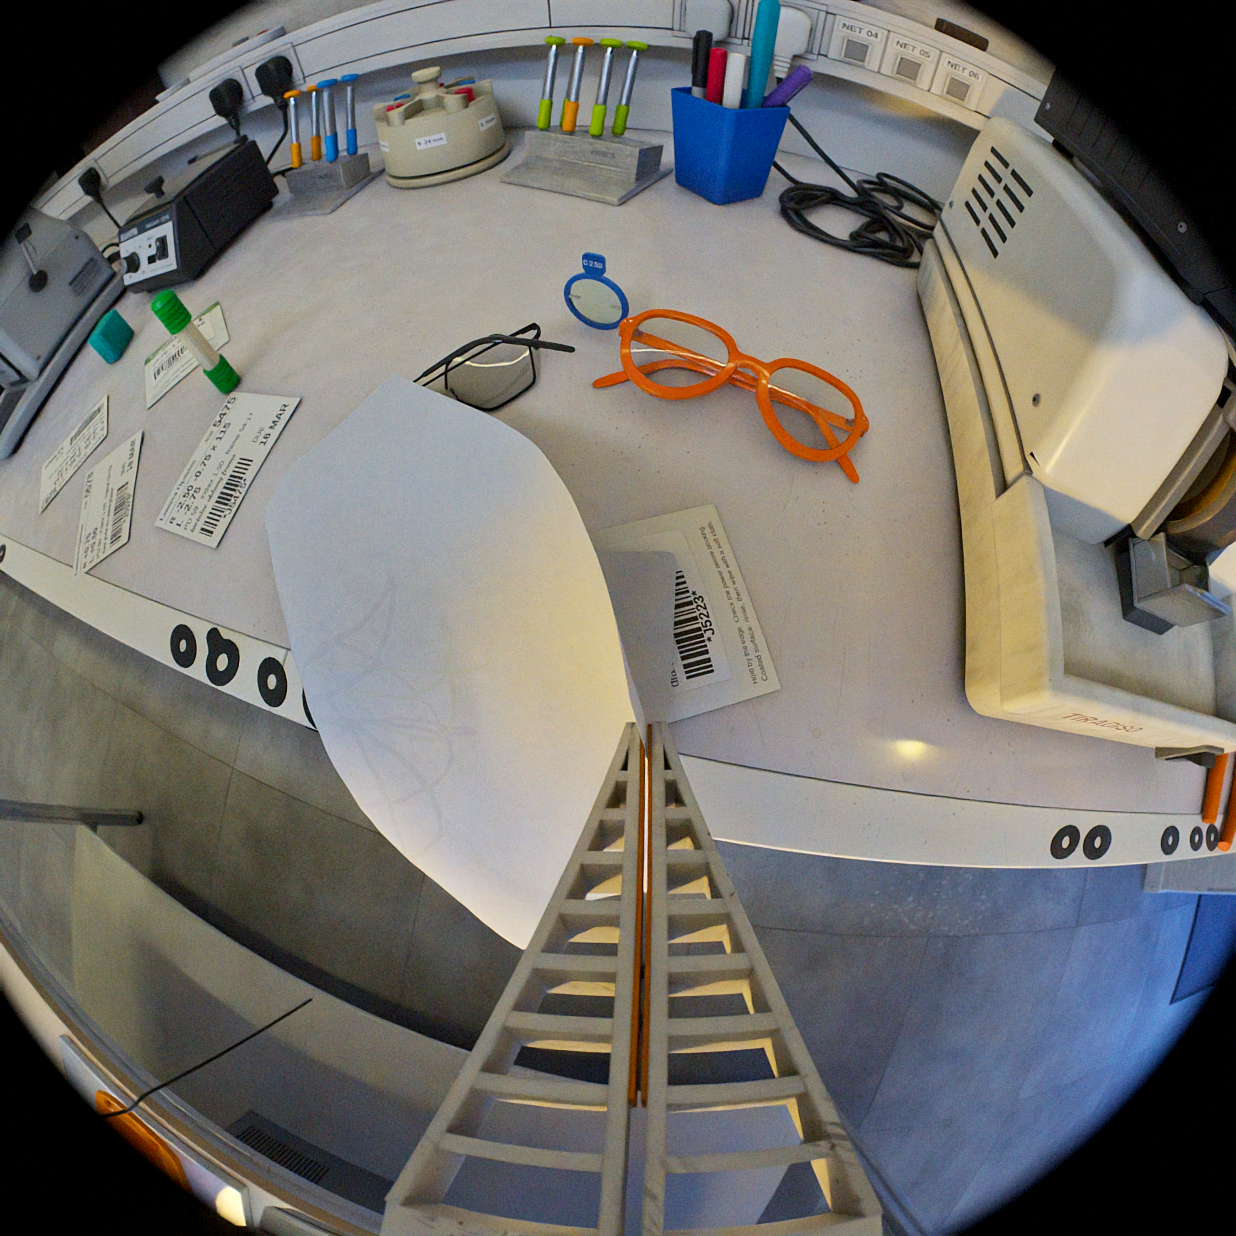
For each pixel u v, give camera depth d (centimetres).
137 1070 24.9
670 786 11.9
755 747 18.8
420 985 91.4
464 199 31.5
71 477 24.9
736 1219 52.1
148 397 26.3
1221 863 57.4
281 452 23.7
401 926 95.8
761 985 7.0
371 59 24.7
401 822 17.8
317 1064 65.1
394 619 18.3
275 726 109.8
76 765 104.4
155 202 24.3
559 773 17.6
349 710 17.5
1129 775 17.2
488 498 17.9
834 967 91.0
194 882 96.2
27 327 22.6
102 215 38.6
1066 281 11.3
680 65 28.1
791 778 18.4
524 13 21.4
